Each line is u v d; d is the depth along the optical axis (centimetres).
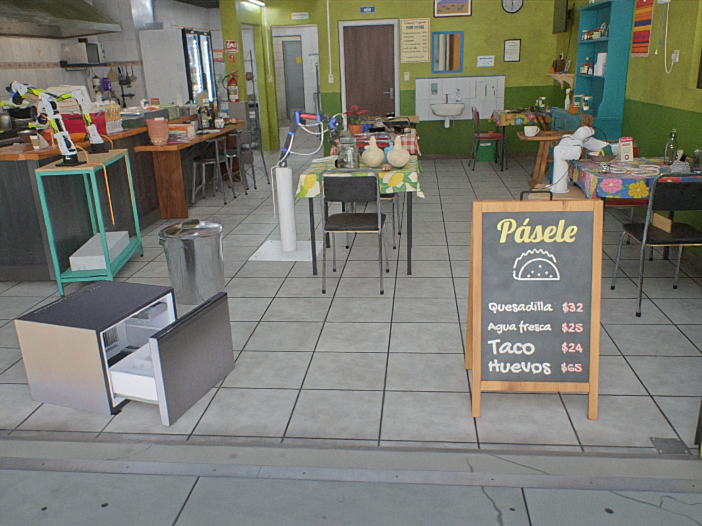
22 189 438.9
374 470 233.3
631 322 353.4
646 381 289.6
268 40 1072.7
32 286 451.2
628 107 580.2
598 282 254.4
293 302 402.1
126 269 481.8
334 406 278.5
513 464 234.3
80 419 275.8
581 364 258.9
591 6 622.2
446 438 251.9
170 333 262.6
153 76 963.7
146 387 272.5
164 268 480.7
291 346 339.4
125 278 460.9
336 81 929.8
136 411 280.5
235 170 824.1
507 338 261.1
